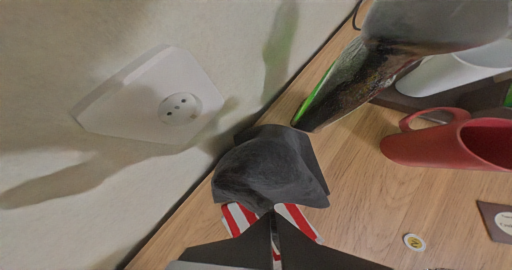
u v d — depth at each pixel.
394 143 0.198
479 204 0.176
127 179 0.110
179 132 0.110
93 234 0.121
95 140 0.072
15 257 0.079
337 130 0.246
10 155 0.052
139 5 0.053
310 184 0.150
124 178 0.107
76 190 0.082
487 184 0.185
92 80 0.056
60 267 0.115
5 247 0.071
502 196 0.178
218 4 0.077
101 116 0.059
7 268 0.079
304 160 0.228
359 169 0.216
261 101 0.267
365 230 0.185
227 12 0.085
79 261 0.131
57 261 0.108
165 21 0.063
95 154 0.077
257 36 0.124
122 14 0.051
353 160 0.222
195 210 0.228
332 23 0.313
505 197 0.177
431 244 0.170
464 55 0.198
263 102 0.283
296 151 0.150
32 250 0.084
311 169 0.223
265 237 0.059
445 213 0.180
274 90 0.290
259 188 0.141
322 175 0.217
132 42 0.058
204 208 0.228
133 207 0.145
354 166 0.218
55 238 0.092
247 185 0.141
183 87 0.084
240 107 0.201
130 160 0.100
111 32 0.052
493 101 0.183
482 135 0.157
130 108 0.067
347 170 0.218
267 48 0.152
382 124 0.238
